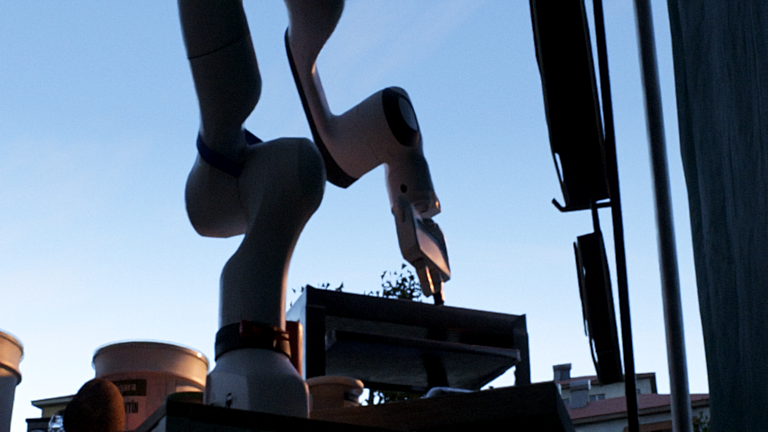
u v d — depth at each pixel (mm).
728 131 946
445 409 1595
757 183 778
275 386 1457
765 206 732
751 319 858
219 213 1638
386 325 2824
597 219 1874
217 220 1645
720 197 1217
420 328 2854
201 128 1621
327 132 1810
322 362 2548
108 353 2187
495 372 2825
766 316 800
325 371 2545
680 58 1681
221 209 1634
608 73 1965
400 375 2824
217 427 1332
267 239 1584
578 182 1981
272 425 1370
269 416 1371
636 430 1771
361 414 1636
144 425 1392
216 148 1608
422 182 1840
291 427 1383
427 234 1841
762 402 819
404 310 2681
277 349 1539
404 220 1837
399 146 1798
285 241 1601
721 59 938
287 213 1594
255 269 1573
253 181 1606
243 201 1617
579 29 1899
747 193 848
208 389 1546
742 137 825
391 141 1786
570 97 1867
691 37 1307
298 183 1588
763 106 718
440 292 1843
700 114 1287
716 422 1534
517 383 2752
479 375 2846
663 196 2093
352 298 2632
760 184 761
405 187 1829
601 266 1795
